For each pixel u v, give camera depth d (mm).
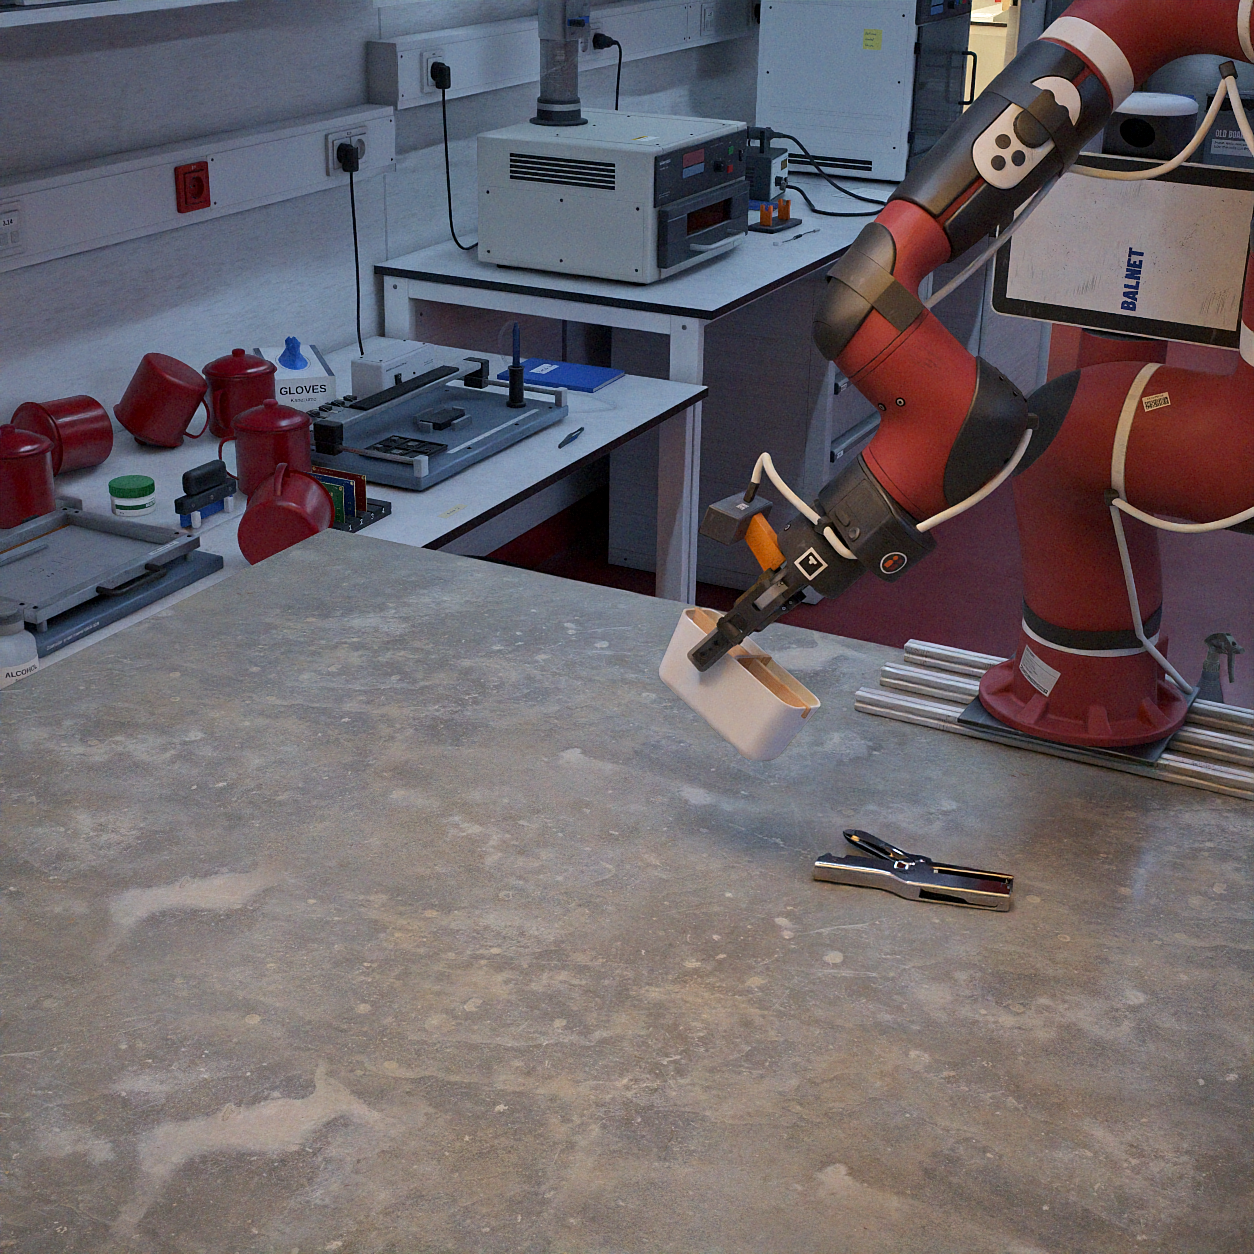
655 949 1606
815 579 1617
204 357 3625
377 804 1833
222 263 3620
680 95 5200
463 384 3768
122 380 3435
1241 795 1870
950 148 1566
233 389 3367
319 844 1760
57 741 1946
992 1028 1509
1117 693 1928
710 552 4816
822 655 2176
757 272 4045
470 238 4321
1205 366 6882
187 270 3535
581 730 1988
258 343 3763
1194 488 1719
